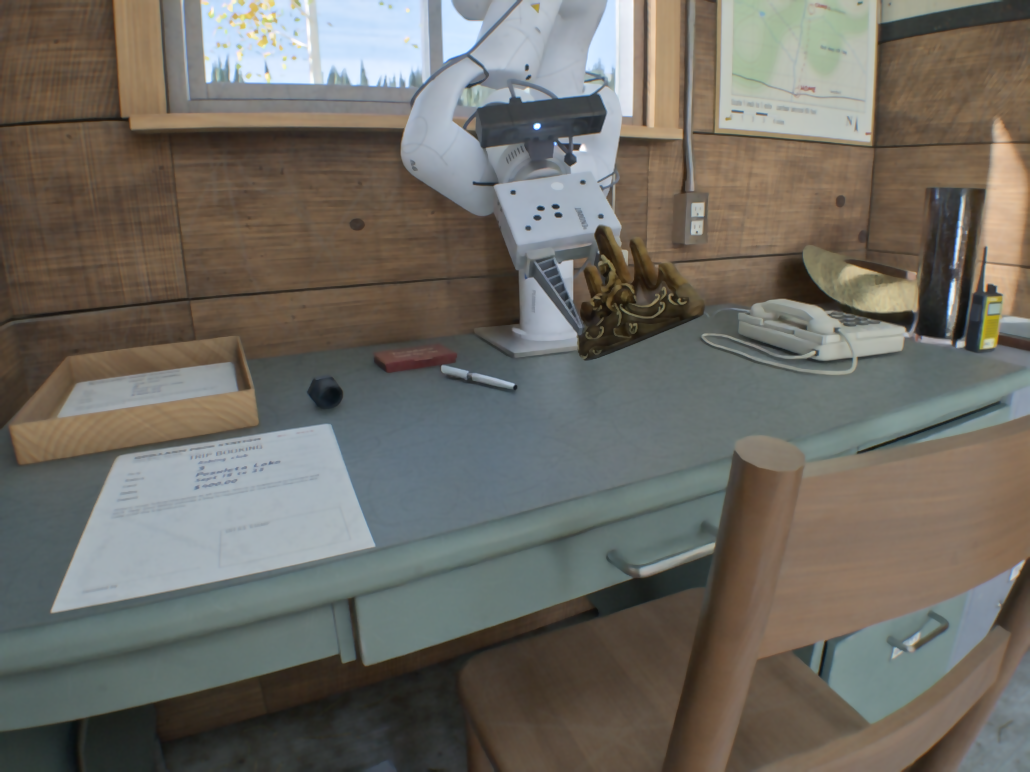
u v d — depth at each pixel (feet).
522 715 2.067
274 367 3.031
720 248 4.650
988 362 2.903
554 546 1.672
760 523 0.714
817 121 4.794
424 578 1.507
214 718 3.632
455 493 1.691
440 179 2.187
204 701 3.579
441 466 1.865
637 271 1.571
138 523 1.516
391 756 3.516
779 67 4.491
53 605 1.168
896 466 0.802
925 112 4.737
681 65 4.124
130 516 1.550
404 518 1.561
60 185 2.696
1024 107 4.028
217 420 2.139
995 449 0.861
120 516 1.548
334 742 3.605
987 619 3.677
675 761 0.917
